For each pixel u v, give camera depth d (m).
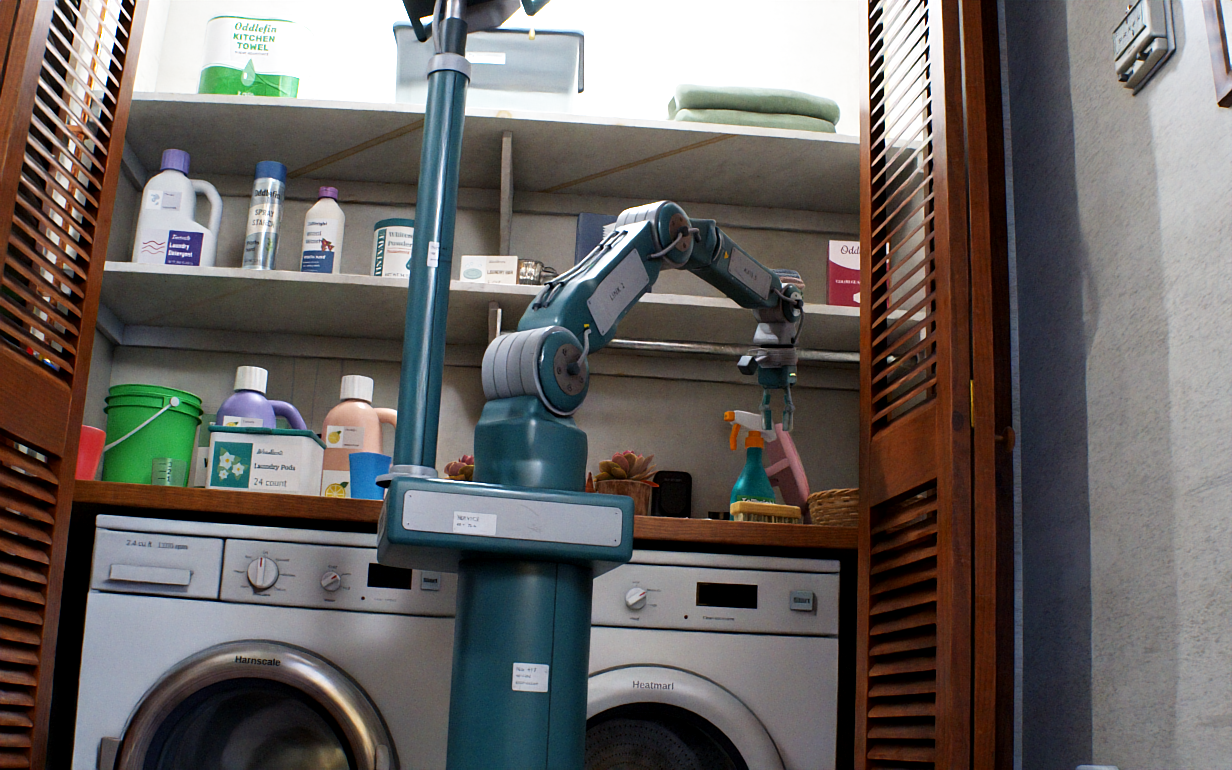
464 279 2.695
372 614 2.170
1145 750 1.591
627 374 3.025
